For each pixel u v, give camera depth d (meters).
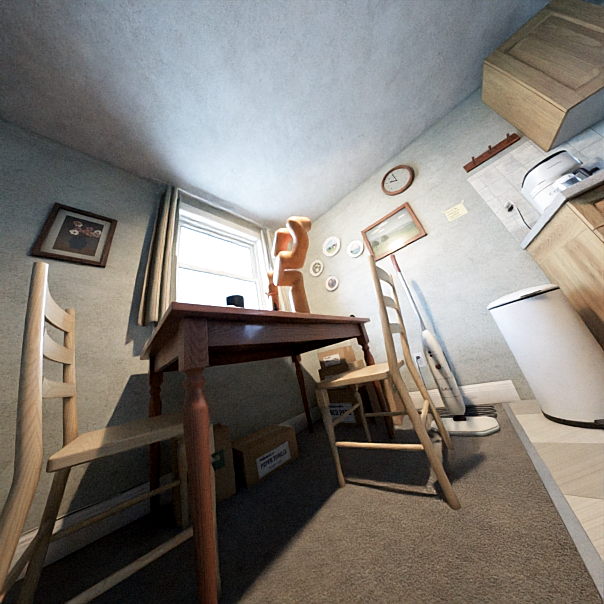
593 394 0.577
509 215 1.065
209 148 1.337
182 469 0.685
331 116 1.297
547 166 0.756
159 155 1.292
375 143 1.546
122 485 0.722
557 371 0.657
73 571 0.484
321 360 1.687
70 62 0.788
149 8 0.711
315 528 0.527
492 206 1.135
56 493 0.464
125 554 0.530
